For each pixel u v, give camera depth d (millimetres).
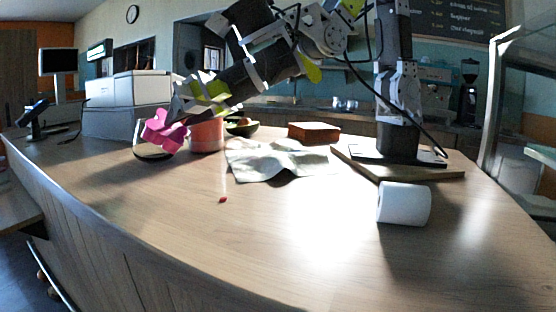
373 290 169
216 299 188
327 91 2427
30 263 1085
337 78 2351
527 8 1286
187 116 349
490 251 194
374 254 214
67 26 4160
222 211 292
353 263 203
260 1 288
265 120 2138
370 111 2237
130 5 3317
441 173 411
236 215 284
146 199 308
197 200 317
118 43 3636
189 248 217
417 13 1846
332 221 276
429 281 171
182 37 3175
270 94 2690
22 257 1105
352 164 481
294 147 571
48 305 845
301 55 329
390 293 164
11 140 692
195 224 259
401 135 460
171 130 372
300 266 201
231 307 182
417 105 451
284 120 2067
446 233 239
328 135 699
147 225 247
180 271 199
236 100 354
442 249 211
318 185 382
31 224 598
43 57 853
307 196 342
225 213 287
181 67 3294
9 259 1032
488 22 1560
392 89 434
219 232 247
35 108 646
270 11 303
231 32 327
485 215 269
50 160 450
